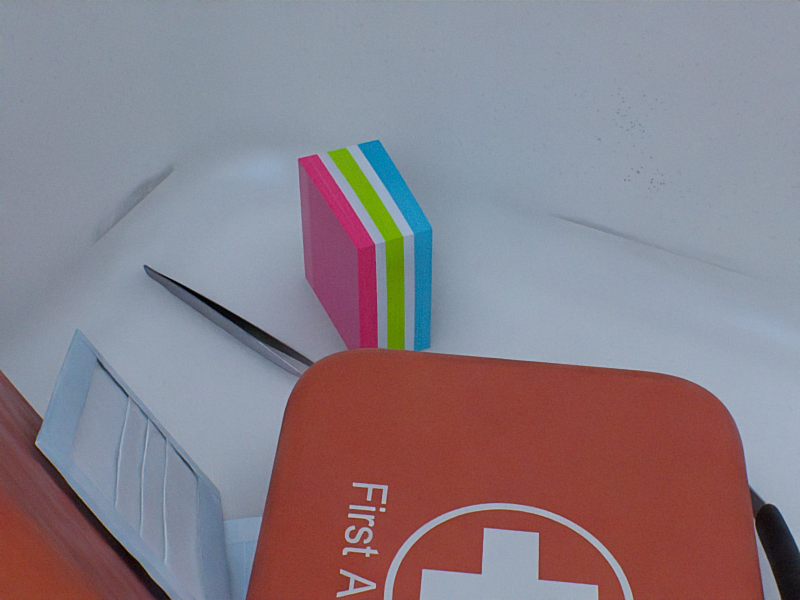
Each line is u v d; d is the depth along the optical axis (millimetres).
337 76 727
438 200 740
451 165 725
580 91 658
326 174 655
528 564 475
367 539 481
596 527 489
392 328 655
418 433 520
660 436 523
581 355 670
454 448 515
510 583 469
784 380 655
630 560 478
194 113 744
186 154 752
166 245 733
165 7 694
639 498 500
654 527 490
